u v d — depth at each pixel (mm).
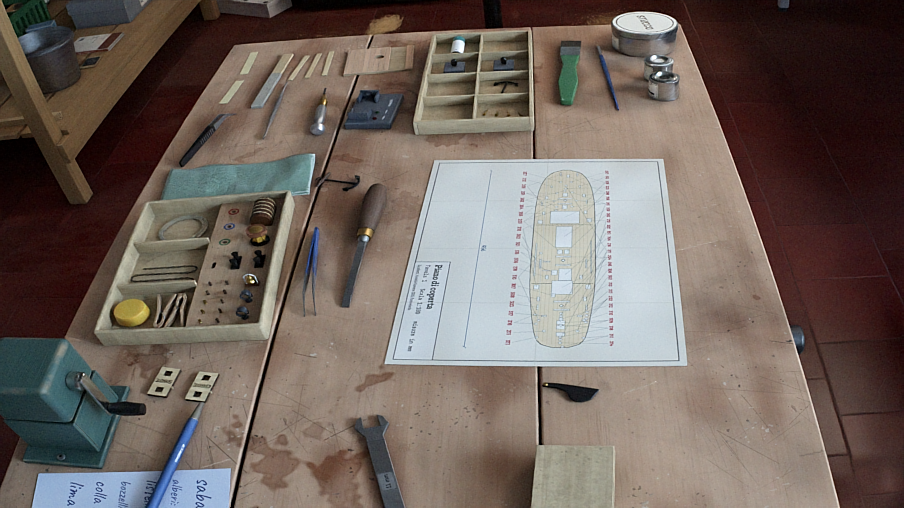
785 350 637
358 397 617
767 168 2071
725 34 2688
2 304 1767
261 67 1057
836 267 1770
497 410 604
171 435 588
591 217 778
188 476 557
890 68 2486
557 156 860
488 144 883
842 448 1392
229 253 740
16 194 2130
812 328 1631
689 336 655
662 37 1006
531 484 550
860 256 1795
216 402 615
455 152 873
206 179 845
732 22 2764
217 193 830
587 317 676
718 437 574
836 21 2769
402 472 561
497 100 940
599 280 710
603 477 529
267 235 755
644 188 810
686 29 2723
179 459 566
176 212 805
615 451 570
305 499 543
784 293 1715
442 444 580
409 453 574
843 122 2235
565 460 541
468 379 629
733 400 601
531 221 776
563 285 707
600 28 1101
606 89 966
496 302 694
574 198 801
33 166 2242
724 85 2411
